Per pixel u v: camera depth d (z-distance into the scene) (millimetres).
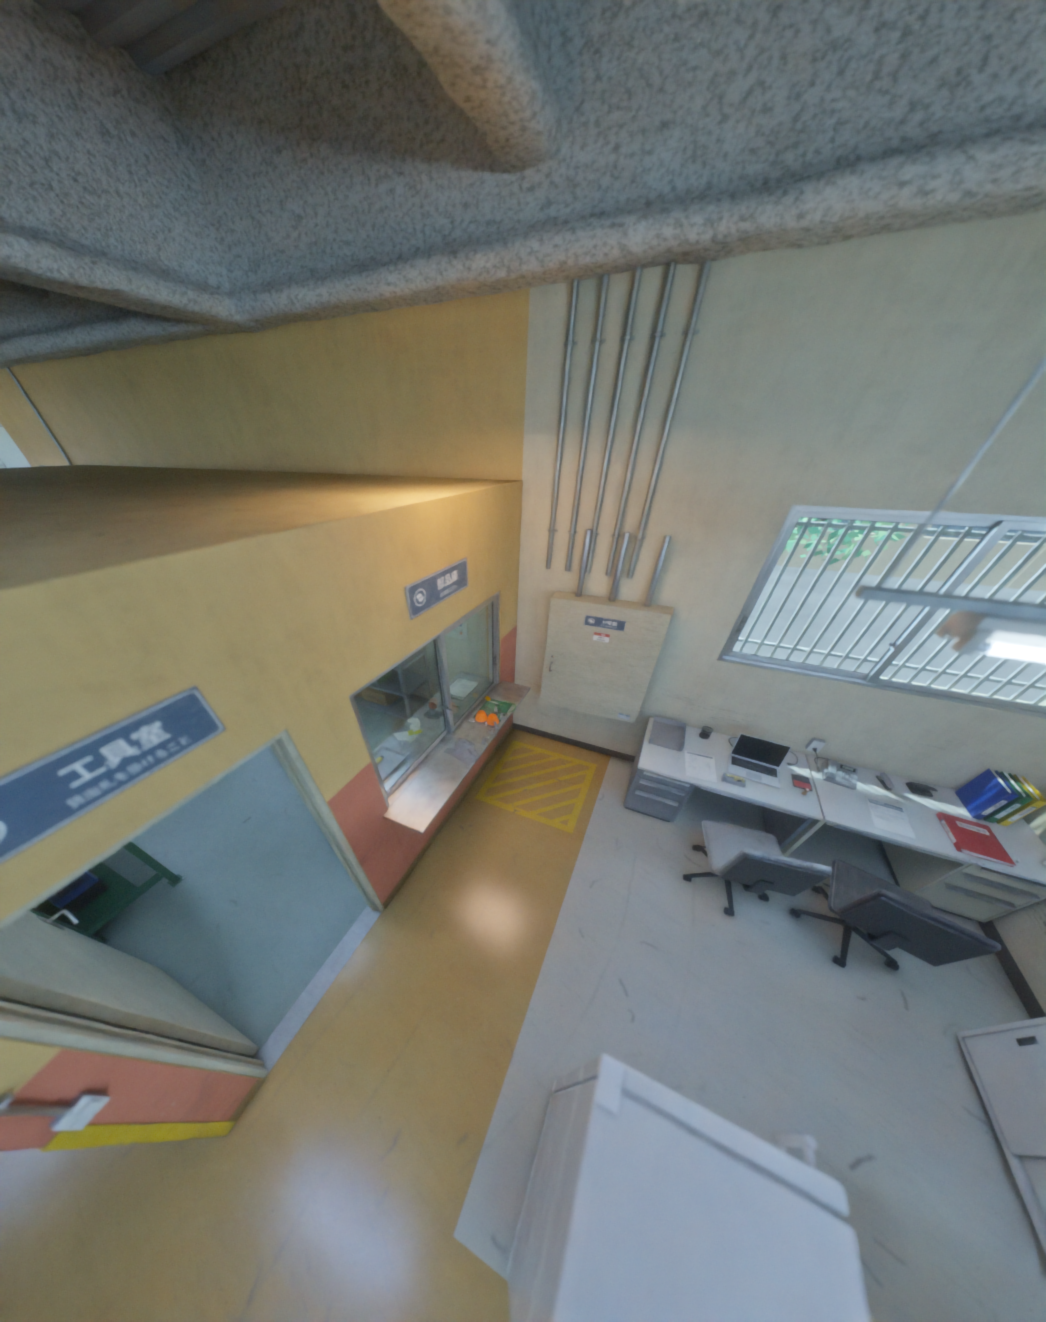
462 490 2065
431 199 1841
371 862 2232
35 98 1670
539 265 1749
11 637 721
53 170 1762
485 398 2370
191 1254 1496
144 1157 1699
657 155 1503
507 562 2750
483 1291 1429
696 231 1506
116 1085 1184
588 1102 1005
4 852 795
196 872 2820
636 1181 857
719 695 2949
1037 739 2270
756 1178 860
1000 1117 1727
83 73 1758
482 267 1821
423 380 2452
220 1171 1666
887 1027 2067
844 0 1191
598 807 3310
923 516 1934
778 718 2865
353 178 1913
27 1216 1570
